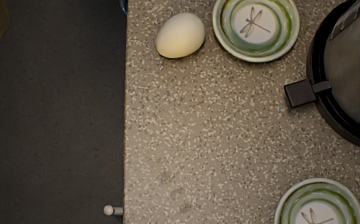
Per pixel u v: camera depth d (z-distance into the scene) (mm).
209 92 662
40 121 1552
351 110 619
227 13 672
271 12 678
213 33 677
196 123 653
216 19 657
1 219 1490
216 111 658
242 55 649
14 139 1537
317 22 689
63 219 1504
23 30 1601
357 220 625
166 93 658
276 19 676
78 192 1522
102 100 1577
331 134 662
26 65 1581
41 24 1609
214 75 666
